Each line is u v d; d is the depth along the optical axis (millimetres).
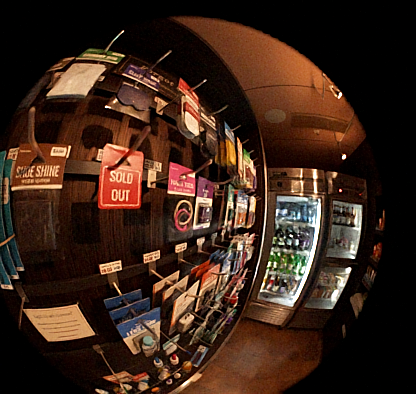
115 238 275
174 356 313
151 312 169
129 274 281
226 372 446
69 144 153
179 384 226
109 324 236
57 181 87
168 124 358
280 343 583
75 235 196
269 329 907
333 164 755
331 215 555
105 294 245
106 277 232
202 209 323
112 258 269
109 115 205
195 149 485
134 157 151
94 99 153
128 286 303
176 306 215
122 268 272
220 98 497
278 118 625
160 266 363
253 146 798
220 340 640
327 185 595
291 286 933
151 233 360
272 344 632
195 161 492
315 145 691
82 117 153
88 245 221
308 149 850
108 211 257
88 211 219
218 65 238
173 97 335
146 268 323
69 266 179
